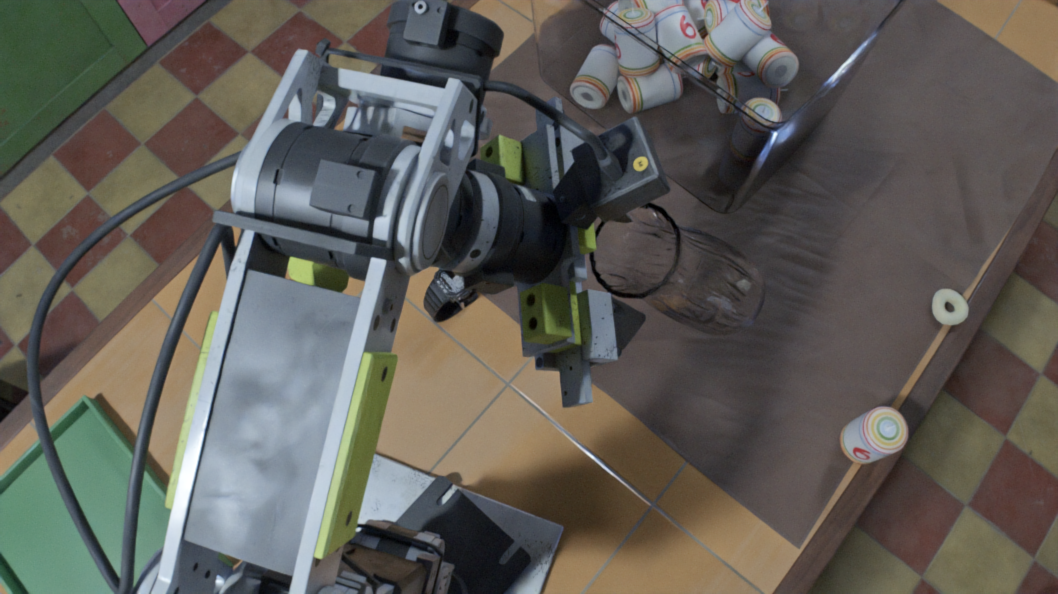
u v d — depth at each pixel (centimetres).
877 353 82.6
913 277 86.0
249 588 35.6
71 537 75.6
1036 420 167.2
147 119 201.4
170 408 81.3
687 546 75.4
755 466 78.2
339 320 29.4
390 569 48.7
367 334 29.1
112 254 186.1
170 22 201.2
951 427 167.1
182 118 201.2
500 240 40.9
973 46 98.8
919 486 162.3
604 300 46.0
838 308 84.7
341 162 29.0
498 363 82.9
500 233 40.8
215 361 29.5
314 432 29.1
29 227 189.5
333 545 29.2
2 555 74.7
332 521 28.7
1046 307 177.7
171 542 29.1
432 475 78.4
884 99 95.4
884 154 92.2
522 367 82.7
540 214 43.0
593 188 41.0
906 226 88.4
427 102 33.0
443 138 30.3
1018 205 89.5
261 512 29.1
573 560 75.1
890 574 155.4
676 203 89.9
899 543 157.8
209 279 87.0
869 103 95.1
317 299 29.5
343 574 40.1
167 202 191.4
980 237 87.8
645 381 81.8
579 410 80.8
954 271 85.6
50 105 185.7
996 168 91.5
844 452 78.0
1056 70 97.5
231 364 29.6
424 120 36.8
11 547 75.1
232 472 29.3
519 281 45.2
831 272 86.3
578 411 80.8
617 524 76.4
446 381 82.2
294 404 29.3
